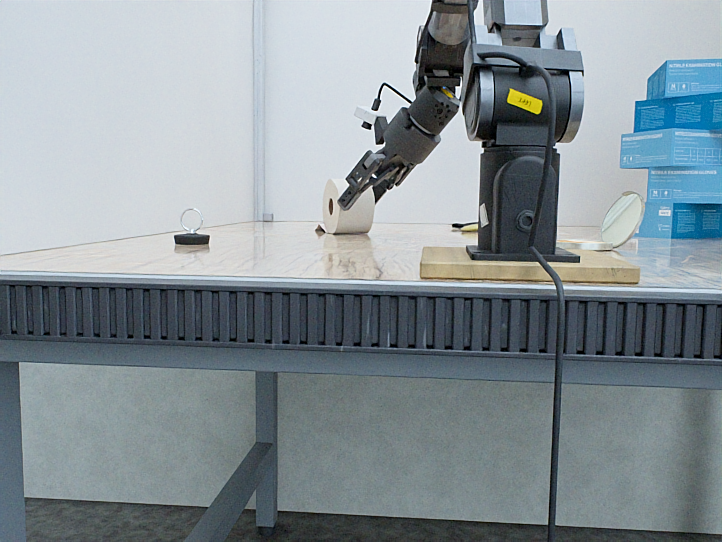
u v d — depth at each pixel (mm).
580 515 1664
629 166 1143
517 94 536
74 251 705
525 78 540
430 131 980
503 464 1667
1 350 549
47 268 547
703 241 1022
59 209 747
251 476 1390
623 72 1467
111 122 862
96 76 821
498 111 538
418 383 1665
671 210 1074
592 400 1632
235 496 1296
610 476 1648
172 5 1051
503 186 520
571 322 462
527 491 1669
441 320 470
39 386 1751
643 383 501
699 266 636
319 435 1700
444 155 1523
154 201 1001
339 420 1692
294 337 482
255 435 1714
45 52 713
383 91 1522
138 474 1753
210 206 1253
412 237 1023
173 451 1738
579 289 488
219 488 1737
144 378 1724
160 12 1006
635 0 1450
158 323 491
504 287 494
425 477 1688
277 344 483
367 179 995
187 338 490
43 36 709
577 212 1507
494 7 572
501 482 1672
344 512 1715
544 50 547
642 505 1648
